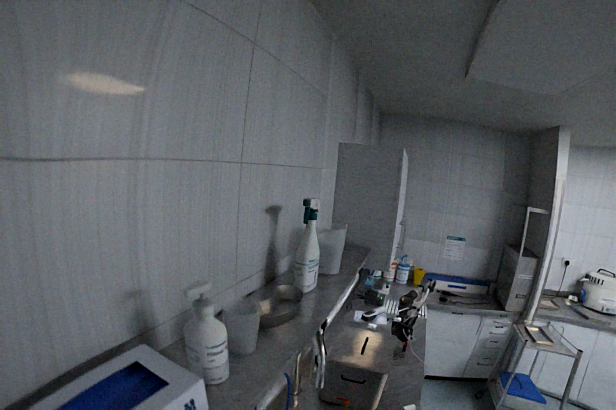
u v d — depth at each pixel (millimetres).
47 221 256
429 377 2423
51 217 262
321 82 1098
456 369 2247
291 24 789
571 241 2139
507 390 1618
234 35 559
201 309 403
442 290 2578
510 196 2416
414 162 2773
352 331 1365
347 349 1204
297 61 873
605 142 1837
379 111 2590
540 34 685
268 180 817
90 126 303
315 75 1030
